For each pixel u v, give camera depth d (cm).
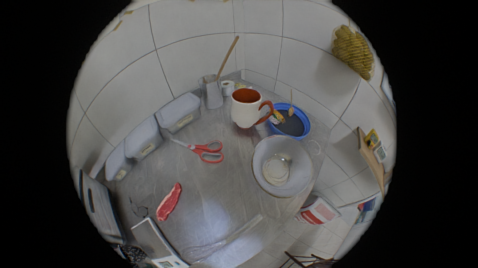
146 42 17.1
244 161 29.0
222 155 29.2
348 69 15.4
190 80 42.1
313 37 19.2
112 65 11.5
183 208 21.0
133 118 30.6
